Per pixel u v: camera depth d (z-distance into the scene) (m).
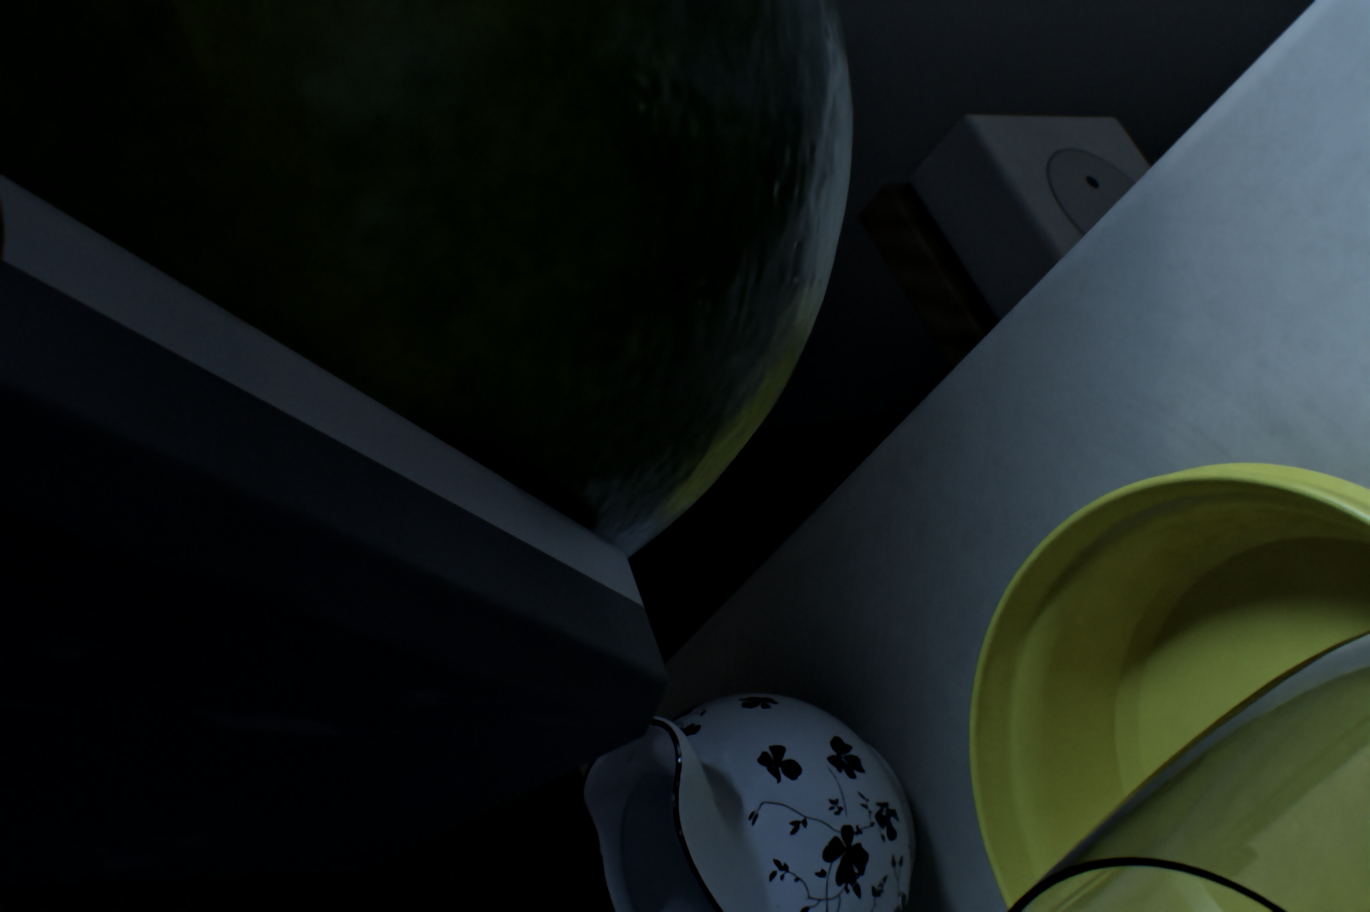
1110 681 0.442
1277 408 0.418
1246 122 0.415
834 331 1.031
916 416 0.498
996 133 0.597
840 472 1.195
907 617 0.508
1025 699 0.431
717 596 1.069
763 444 1.170
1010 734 0.433
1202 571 0.426
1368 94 0.394
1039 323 0.463
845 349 1.060
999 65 0.861
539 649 0.074
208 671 0.060
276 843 0.082
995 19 0.824
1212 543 0.420
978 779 0.431
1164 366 0.438
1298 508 0.374
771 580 0.547
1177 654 0.434
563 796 0.929
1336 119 0.400
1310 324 0.409
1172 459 0.439
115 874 0.078
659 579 1.053
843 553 0.524
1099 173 0.617
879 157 0.881
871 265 0.980
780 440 1.182
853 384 1.111
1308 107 0.404
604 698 0.081
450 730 0.075
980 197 0.593
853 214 0.919
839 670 0.530
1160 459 0.442
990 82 0.871
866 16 0.771
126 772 0.066
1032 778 0.434
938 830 0.509
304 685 0.064
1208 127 0.423
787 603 0.543
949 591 0.496
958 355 0.597
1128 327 0.444
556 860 0.905
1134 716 0.444
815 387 1.087
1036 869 0.432
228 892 0.807
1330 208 0.403
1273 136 0.411
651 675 0.085
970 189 0.596
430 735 0.075
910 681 0.510
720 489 1.124
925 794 0.511
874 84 0.821
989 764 0.432
